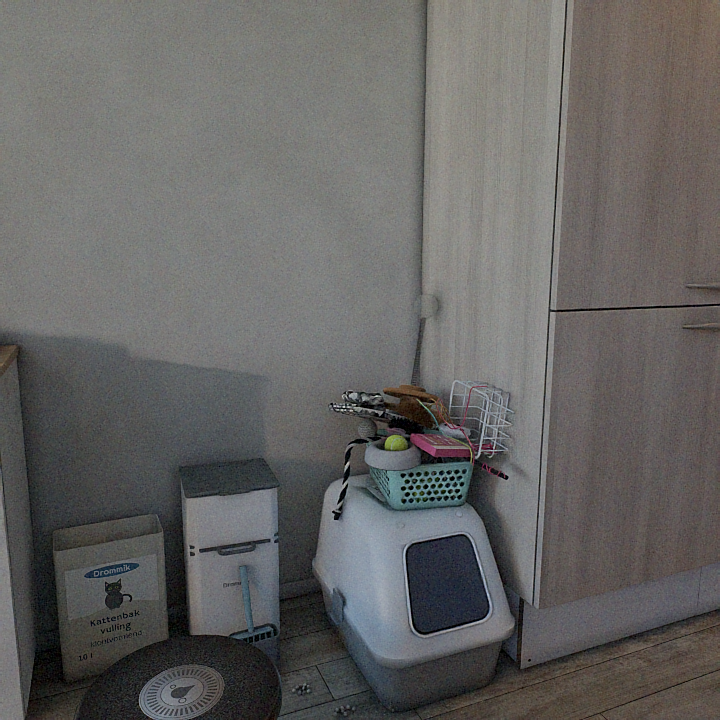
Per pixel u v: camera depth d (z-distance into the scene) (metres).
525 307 1.390
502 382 1.487
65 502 1.541
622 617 1.612
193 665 1.037
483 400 1.566
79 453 1.536
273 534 1.527
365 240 1.743
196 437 1.644
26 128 1.386
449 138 1.636
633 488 1.475
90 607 1.442
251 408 1.690
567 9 1.217
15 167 1.389
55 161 1.418
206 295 1.596
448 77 1.623
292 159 1.628
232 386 1.660
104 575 1.445
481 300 1.547
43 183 1.415
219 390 1.648
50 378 1.484
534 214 1.343
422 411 1.496
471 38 1.517
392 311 1.810
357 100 1.671
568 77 1.226
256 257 1.631
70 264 1.463
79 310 1.486
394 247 1.781
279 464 1.747
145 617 1.503
